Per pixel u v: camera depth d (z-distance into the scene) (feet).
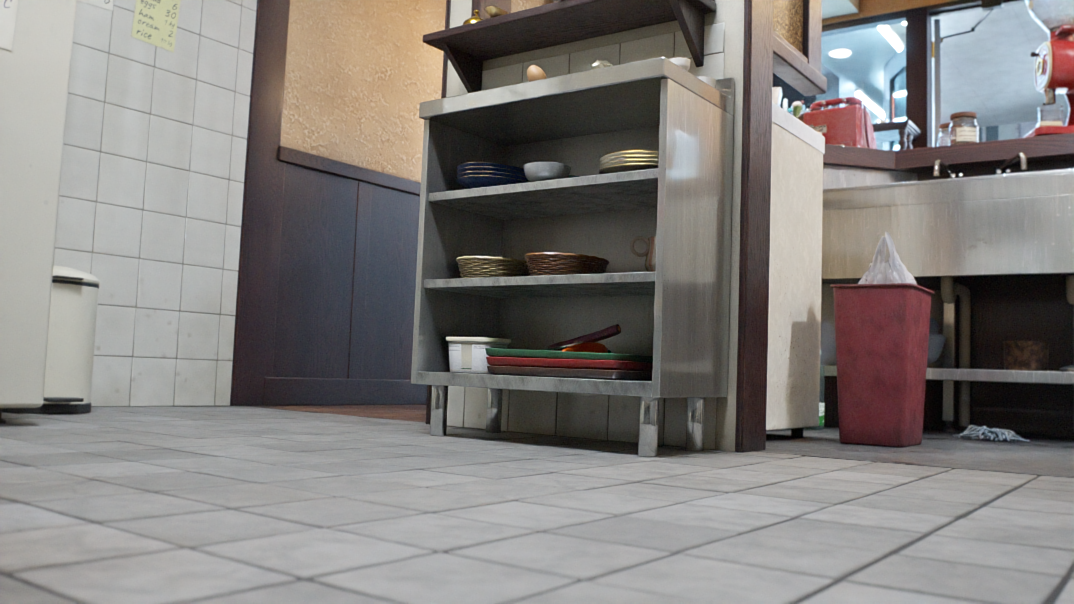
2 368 6.235
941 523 3.602
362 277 11.828
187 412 8.782
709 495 4.256
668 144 6.083
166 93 9.627
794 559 2.793
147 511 3.174
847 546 3.059
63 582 2.152
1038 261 8.990
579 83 6.437
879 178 11.283
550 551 2.796
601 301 7.446
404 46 12.542
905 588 2.458
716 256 6.650
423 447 6.155
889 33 21.217
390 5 12.333
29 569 2.271
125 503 3.320
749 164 6.833
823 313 10.692
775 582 2.480
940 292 11.012
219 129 10.151
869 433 7.841
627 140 7.429
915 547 3.075
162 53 9.591
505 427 7.960
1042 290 10.451
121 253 9.205
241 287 10.340
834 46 23.408
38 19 6.453
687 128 6.309
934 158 10.960
